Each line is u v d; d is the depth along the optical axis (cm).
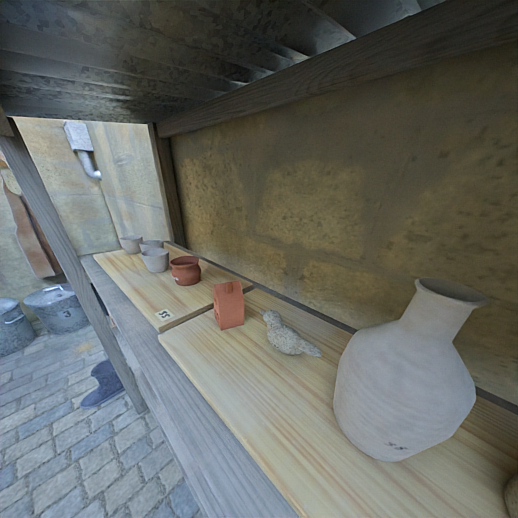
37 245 161.9
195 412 24.7
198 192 74.4
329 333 36.3
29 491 85.9
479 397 25.9
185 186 79.5
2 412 113.8
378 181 34.4
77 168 168.7
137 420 112.1
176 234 90.9
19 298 172.8
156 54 28.8
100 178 170.8
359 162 35.4
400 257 36.1
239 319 36.7
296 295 57.1
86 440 102.8
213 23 24.4
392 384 15.0
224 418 22.9
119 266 61.1
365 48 26.7
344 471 18.9
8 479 88.8
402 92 28.8
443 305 13.3
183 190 81.7
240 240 66.7
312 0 20.3
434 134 28.0
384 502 17.1
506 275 27.9
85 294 74.3
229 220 67.3
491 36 20.0
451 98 25.9
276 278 60.6
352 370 18.1
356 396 17.5
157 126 70.4
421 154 29.6
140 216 132.1
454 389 14.0
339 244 43.1
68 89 38.7
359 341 18.7
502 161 24.8
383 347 16.5
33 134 146.3
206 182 68.9
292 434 21.5
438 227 31.1
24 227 154.6
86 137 151.9
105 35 24.5
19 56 28.5
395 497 17.4
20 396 122.4
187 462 48.1
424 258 33.7
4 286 163.9
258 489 18.7
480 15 20.1
